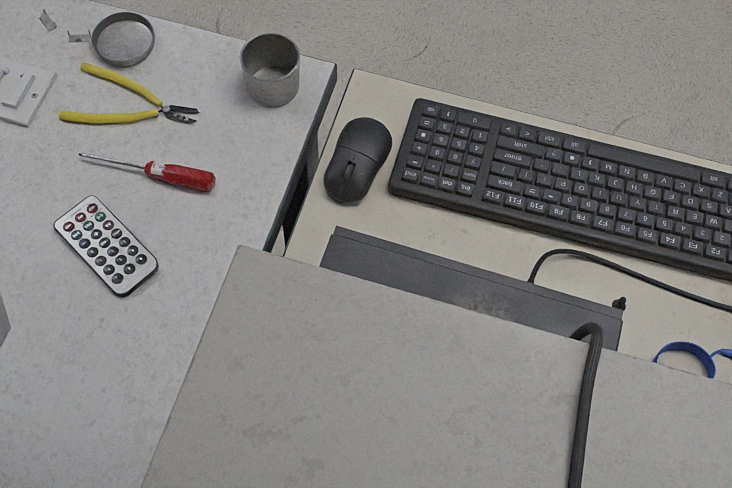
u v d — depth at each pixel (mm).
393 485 465
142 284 1010
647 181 1061
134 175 1073
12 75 1125
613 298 1015
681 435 480
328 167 1054
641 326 1000
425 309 510
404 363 495
